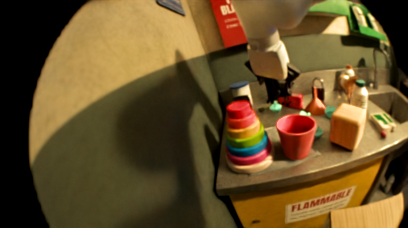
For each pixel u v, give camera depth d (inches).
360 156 12.63
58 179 2.67
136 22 7.42
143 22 8.24
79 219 3.03
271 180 14.83
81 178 3.68
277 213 20.35
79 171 3.66
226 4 19.40
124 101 6.54
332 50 23.11
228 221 19.58
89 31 3.79
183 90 14.09
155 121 9.00
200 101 18.62
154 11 9.72
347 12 13.54
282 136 14.77
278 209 19.71
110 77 5.63
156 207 7.34
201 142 16.25
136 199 6.14
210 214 14.25
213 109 24.34
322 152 15.38
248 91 25.70
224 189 15.93
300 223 22.43
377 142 12.73
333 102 23.40
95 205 3.95
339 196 18.02
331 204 19.16
